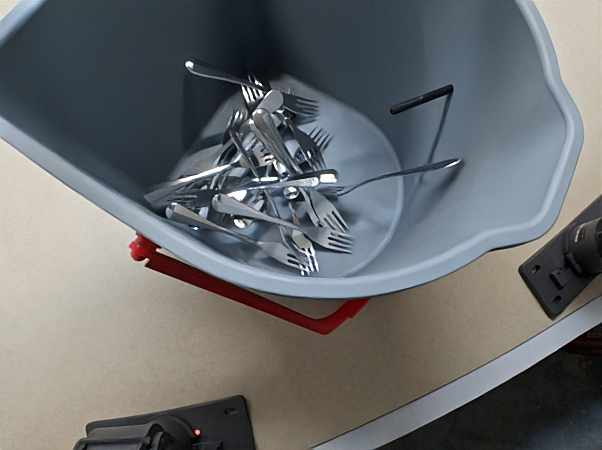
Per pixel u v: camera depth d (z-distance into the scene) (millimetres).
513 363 423
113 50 300
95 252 451
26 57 235
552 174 200
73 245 453
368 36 371
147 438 276
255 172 411
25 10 222
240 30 444
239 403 402
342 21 372
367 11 345
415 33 332
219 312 434
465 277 444
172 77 383
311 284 181
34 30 230
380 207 461
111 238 455
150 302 437
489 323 432
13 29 220
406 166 452
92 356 422
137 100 356
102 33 281
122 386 414
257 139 451
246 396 413
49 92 266
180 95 409
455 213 280
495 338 427
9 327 428
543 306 433
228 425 396
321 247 448
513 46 242
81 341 426
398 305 436
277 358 422
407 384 416
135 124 371
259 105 429
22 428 400
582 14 540
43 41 239
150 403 410
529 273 435
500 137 261
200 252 185
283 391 414
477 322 432
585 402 1156
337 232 442
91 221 460
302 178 398
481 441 1132
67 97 284
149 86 361
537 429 1137
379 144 481
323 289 181
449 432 1142
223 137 483
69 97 286
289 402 411
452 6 281
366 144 481
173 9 334
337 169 472
